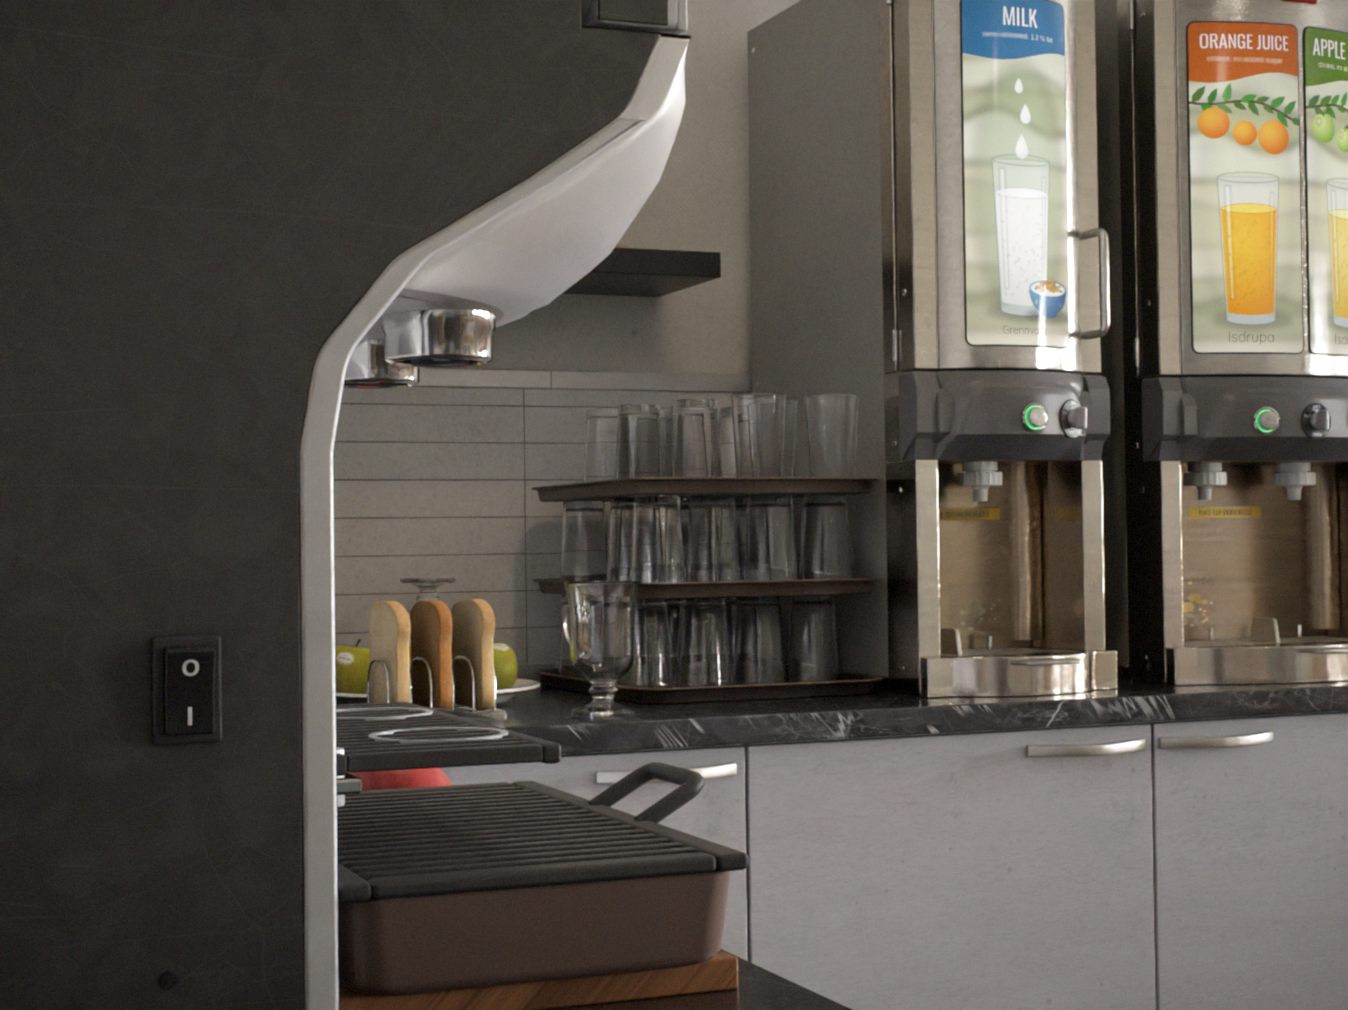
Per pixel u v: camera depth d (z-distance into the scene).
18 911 0.673
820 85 2.493
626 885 0.761
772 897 2.078
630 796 2.021
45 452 0.679
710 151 2.723
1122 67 2.474
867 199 2.379
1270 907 2.319
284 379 0.711
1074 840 2.219
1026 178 2.293
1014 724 2.179
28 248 0.679
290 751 0.709
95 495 0.685
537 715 2.087
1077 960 2.217
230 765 0.701
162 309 0.695
